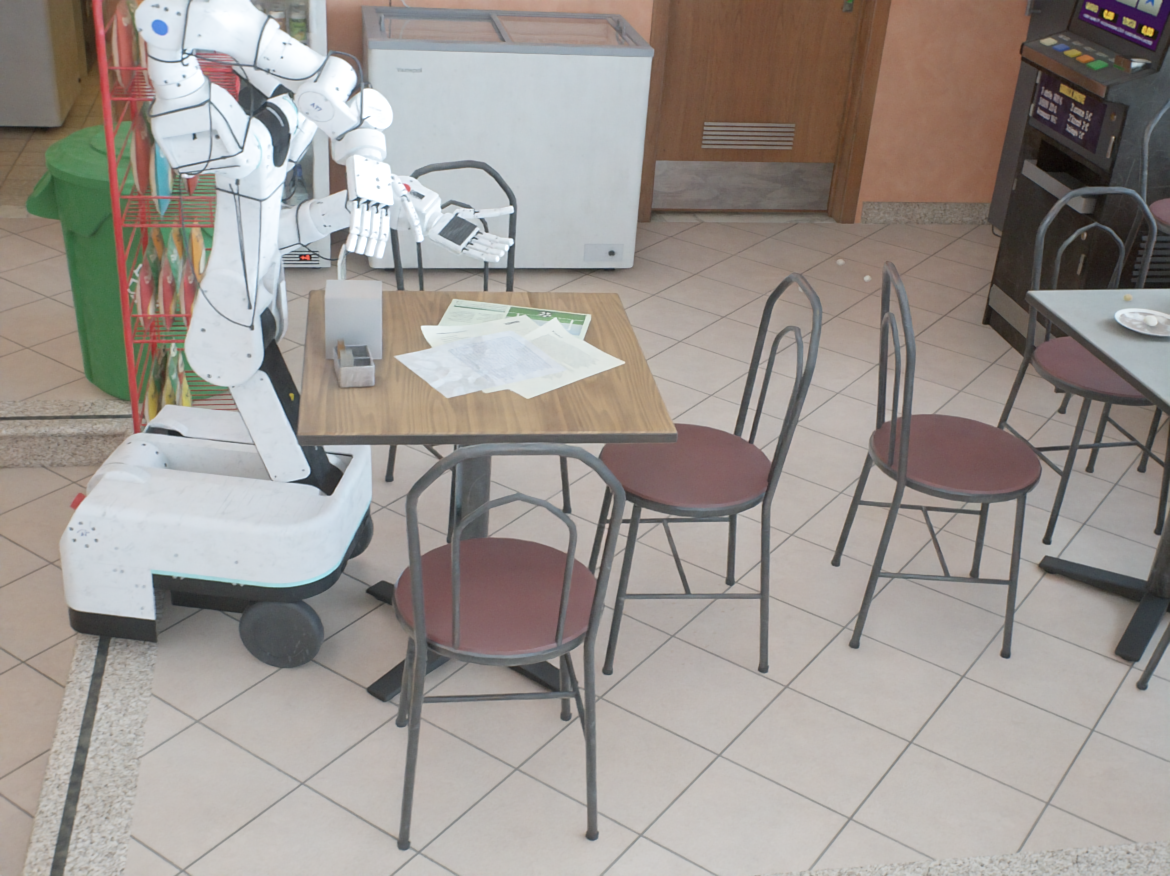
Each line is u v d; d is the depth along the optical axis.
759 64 5.865
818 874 2.668
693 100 5.890
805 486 4.018
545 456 4.072
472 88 4.934
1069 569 3.652
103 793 2.730
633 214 5.269
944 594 3.566
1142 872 2.732
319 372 2.774
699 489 3.027
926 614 3.479
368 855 2.632
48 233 5.391
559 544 3.651
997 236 6.137
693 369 4.682
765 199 6.161
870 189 6.110
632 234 5.308
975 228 6.224
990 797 2.895
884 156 6.048
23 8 6.232
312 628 3.044
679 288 5.331
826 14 5.814
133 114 3.600
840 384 4.656
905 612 3.480
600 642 3.281
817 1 5.781
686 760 2.933
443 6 5.422
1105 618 3.517
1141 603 3.505
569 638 2.524
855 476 4.092
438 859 2.636
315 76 2.409
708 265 5.575
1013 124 5.742
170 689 3.023
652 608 3.420
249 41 2.369
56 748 2.834
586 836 2.710
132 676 3.053
